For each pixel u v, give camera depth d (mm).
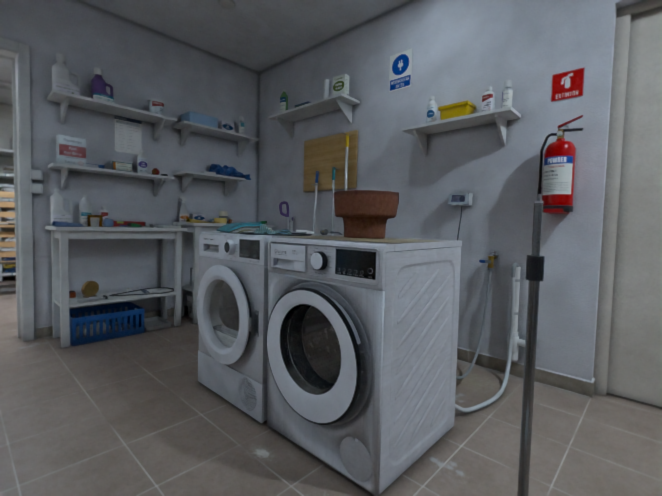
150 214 3198
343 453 1255
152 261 3232
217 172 3431
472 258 2367
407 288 1232
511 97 2097
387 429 1184
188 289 3228
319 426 1335
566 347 2012
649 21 1826
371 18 2874
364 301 1172
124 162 2893
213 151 3609
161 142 3235
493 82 2254
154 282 3254
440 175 2511
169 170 3300
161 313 3262
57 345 2528
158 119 3050
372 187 2919
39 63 2586
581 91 1939
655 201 1823
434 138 2537
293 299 1347
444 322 1465
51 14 2621
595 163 1905
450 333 1518
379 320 1132
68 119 2728
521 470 907
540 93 2076
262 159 3945
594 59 1899
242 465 1318
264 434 1516
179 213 3323
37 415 1620
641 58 1849
